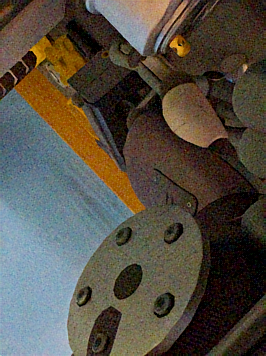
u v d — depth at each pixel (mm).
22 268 950
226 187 242
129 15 250
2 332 929
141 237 132
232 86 334
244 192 237
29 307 931
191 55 417
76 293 141
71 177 974
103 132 481
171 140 273
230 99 337
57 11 557
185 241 118
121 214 943
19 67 736
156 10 238
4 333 928
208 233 148
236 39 346
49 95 991
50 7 526
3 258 960
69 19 608
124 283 127
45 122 1008
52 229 957
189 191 256
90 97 432
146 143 285
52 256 946
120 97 442
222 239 141
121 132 472
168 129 279
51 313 923
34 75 1006
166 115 285
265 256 125
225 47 365
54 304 926
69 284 929
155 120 288
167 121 283
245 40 338
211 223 221
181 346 109
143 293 119
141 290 120
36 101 993
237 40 346
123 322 118
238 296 112
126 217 941
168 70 304
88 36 589
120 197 924
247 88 96
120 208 946
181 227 122
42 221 964
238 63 348
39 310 927
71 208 961
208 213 227
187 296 107
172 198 267
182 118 274
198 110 273
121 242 137
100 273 138
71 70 662
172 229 122
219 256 123
